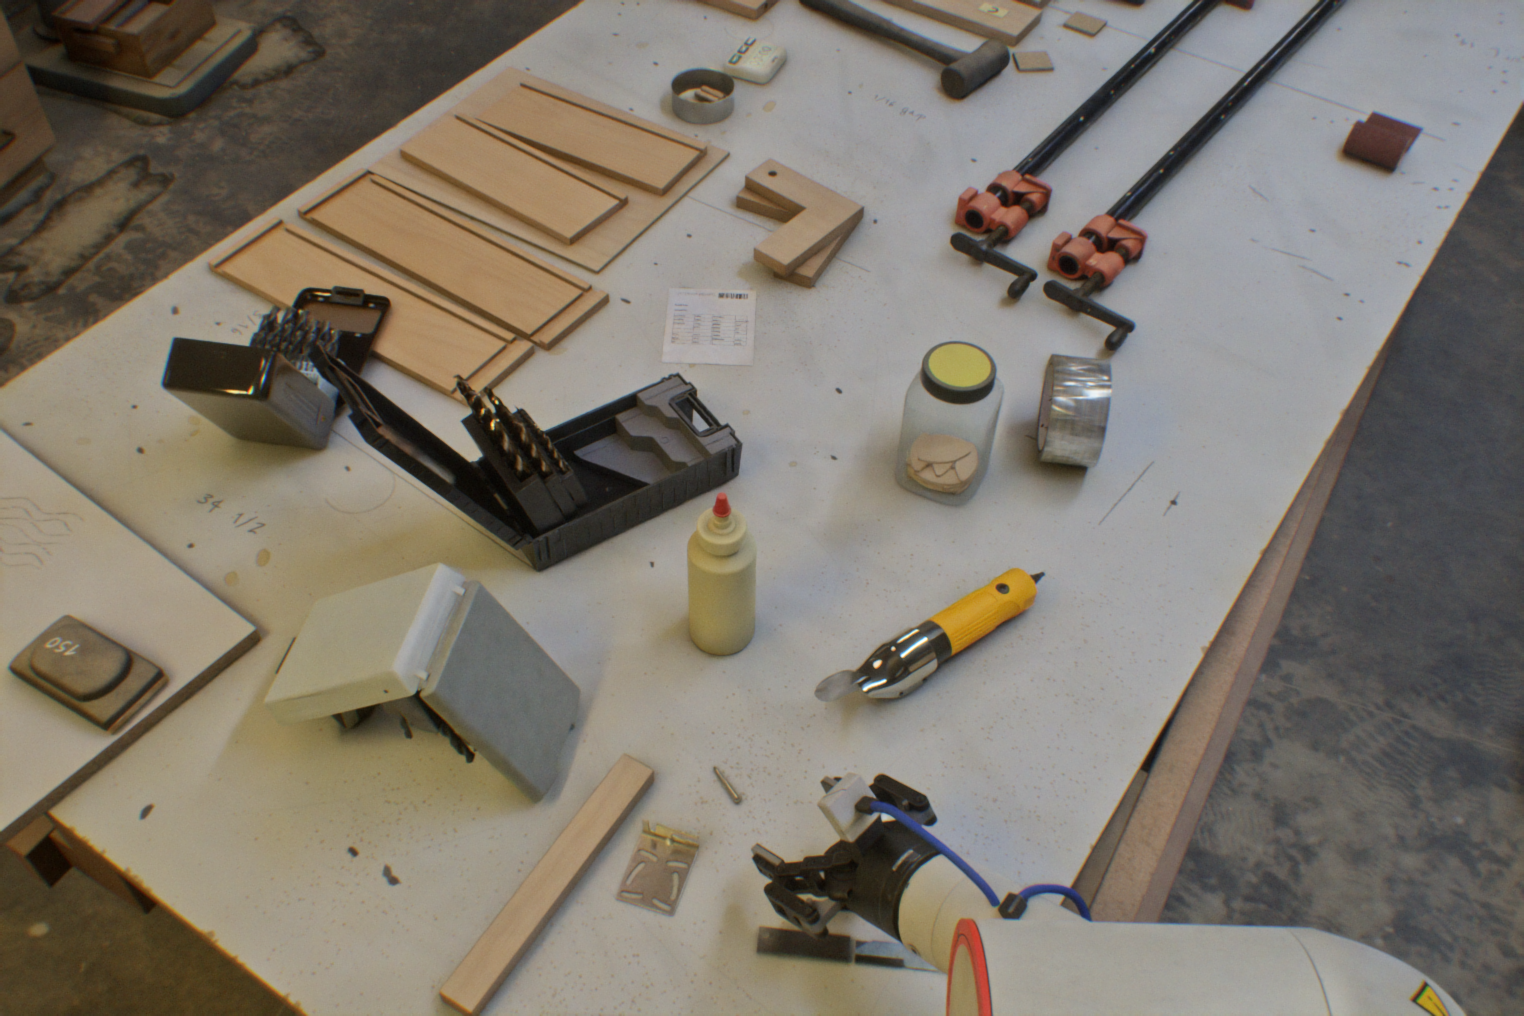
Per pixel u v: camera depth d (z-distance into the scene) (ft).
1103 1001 1.868
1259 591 4.631
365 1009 3.601
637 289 5.463
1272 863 6.582
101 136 10.145
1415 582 7.703
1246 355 5.288
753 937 3.749
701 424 4.992
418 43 11.039
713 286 5.484
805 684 4.280
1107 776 4.092
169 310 5.326
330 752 4.090
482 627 3.846
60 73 10.360
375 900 3.795
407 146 5.942
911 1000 3.646
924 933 3.206
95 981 6.098
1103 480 4.856
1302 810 6.768
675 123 6.198
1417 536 7.921
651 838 3.926
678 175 5.868
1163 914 6.404
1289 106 6.387
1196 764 4.197
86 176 9.832
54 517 4.568
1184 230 5.776
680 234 5.690
